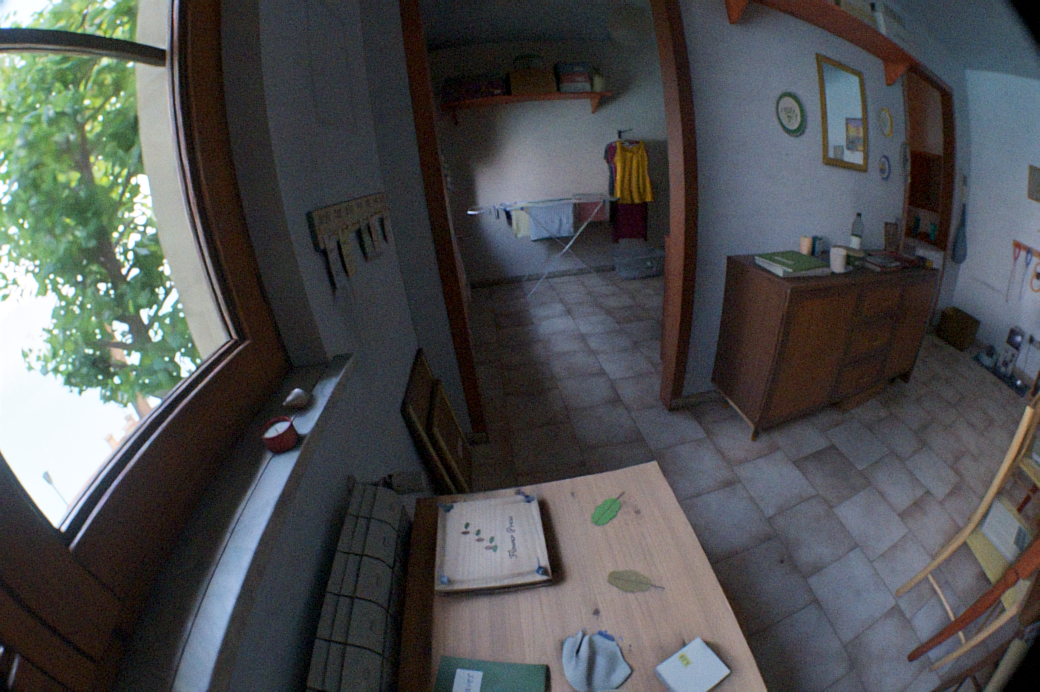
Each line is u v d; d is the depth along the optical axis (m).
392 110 1.152
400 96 1.131
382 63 1.062
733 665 0.301
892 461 1.109
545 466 1.659
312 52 0.625
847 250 1.236
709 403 1.870
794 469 1.313
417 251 1.406
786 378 1.292
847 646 0.543
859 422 1.416
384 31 1.000
